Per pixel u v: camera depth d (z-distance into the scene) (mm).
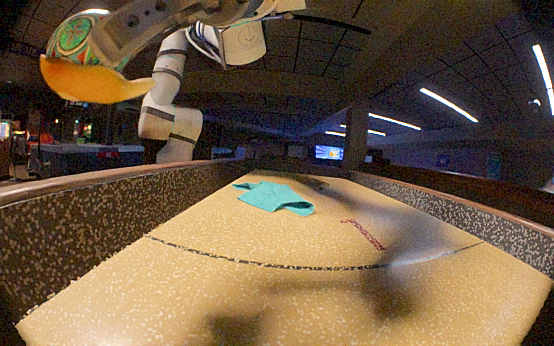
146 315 54
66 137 3141
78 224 102
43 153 658
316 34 1846
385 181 640
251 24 232
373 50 1611
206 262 121
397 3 830
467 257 101
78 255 92
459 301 51
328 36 1836
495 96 1042
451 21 463
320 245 171
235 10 101
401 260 132
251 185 390
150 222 249
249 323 70
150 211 250
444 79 1696
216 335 57
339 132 9604
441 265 105
